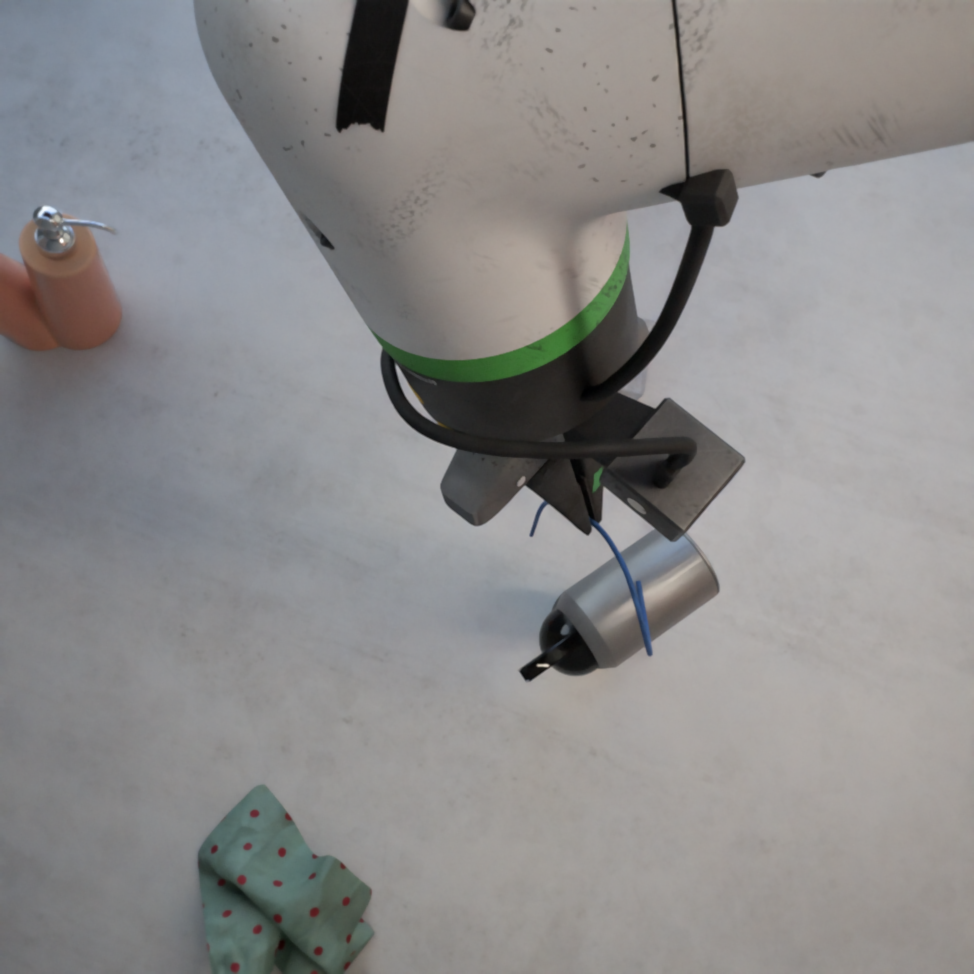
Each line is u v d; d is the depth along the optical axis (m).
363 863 0.819
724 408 0.925
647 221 0.974
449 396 0.322
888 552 0.892
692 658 0.865
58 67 1.010
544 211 0.235
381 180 0.221
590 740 0.847
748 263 0.964
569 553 0.888
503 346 0.285
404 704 0.852
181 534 0.888
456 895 0.814
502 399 0.316
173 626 0.867
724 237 0.970
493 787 0.836
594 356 0.315
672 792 0.836
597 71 0.197
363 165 0.218
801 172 0.231
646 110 0.203
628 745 0.846
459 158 0.214
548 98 0.202
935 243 0.972
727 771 0.841
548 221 0.242
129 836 0.822
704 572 0.601
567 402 0.327
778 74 0.195
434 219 0.232
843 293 0.957
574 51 0.195
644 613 0.585
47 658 0.858
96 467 0.903
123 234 0.963
